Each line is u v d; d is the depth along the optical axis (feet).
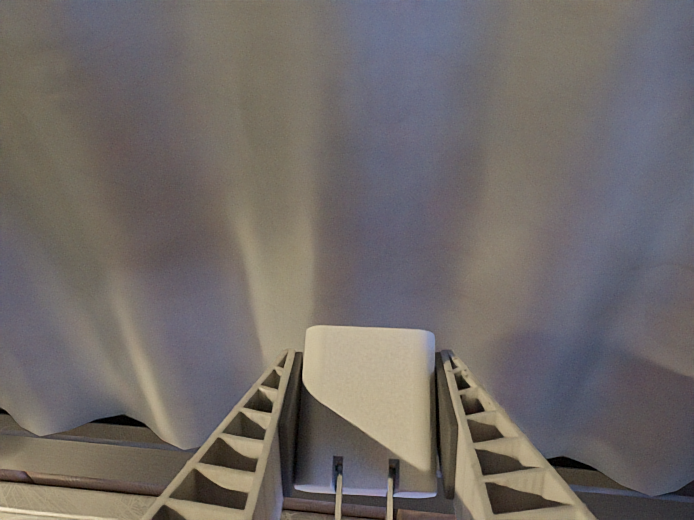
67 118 0.522
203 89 0.545
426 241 0.639
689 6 0.405
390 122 0.513
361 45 0.453
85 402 0.947
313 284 0.645
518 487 0.339
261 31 0.466
